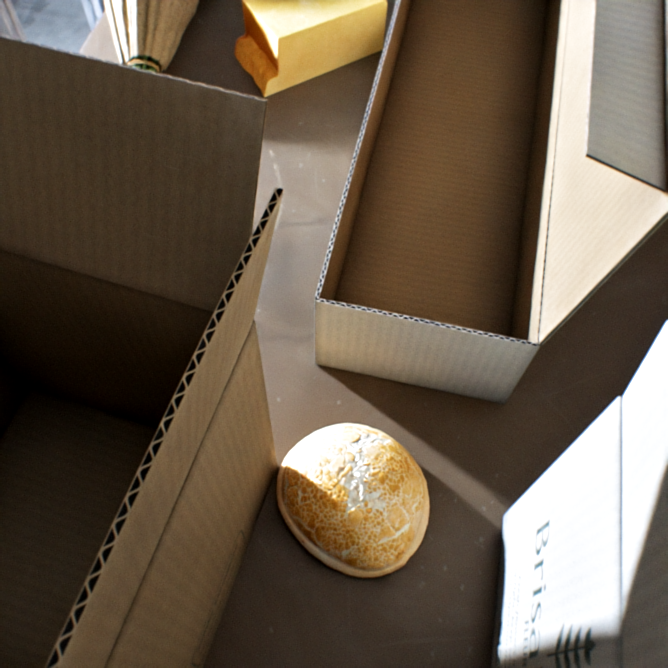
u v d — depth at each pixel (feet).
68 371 1.641
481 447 1.825
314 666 1.565
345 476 1.614
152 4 2.334
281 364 1.929
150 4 2.327
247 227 1.032
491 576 1.669
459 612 1.628
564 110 1.880
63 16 7.042
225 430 1.126
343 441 1.683
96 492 1.732
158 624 1.055
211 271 1.089
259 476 1.563
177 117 0.972
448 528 1.722
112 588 0.672
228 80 2.464
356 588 1.648
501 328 1.986
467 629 1.610
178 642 1.217
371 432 1.737
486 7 2.671
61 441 1.794
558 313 1.499
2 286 1.311
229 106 0.945
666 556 0.752
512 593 1.493
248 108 0.940
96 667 0.778
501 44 2.572
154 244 1.091
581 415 1.876
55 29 6.944
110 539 0.601
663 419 0.827
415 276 2.064
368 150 2.131
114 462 1.770
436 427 1.850
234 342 0.917
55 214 1.111
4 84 1.014
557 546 1.235
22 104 1.023
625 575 0.912
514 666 1.368
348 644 1.589
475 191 2.228
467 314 2.005
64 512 1.706
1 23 3.651
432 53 2.540
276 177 2.254
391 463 1.653
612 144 1.191
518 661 1.347
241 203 1.014
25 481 1.741
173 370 1.408
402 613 1.624
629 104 1.242
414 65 2.506
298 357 1.940
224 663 1.564
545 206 1.831
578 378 1.930
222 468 1.180
